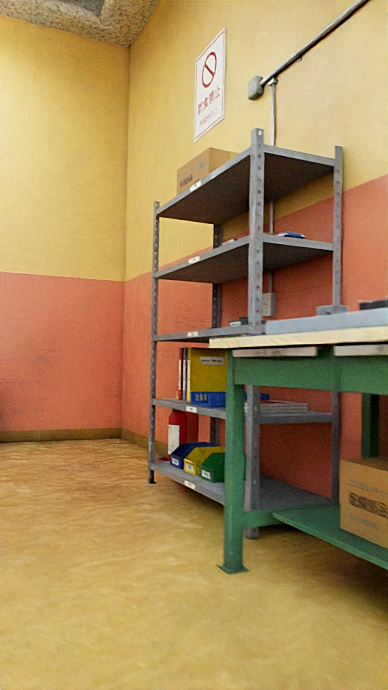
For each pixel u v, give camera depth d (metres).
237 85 3.496
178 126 4.339
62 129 5.235
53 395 5.142
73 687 1.231
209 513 2.704
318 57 2.752
